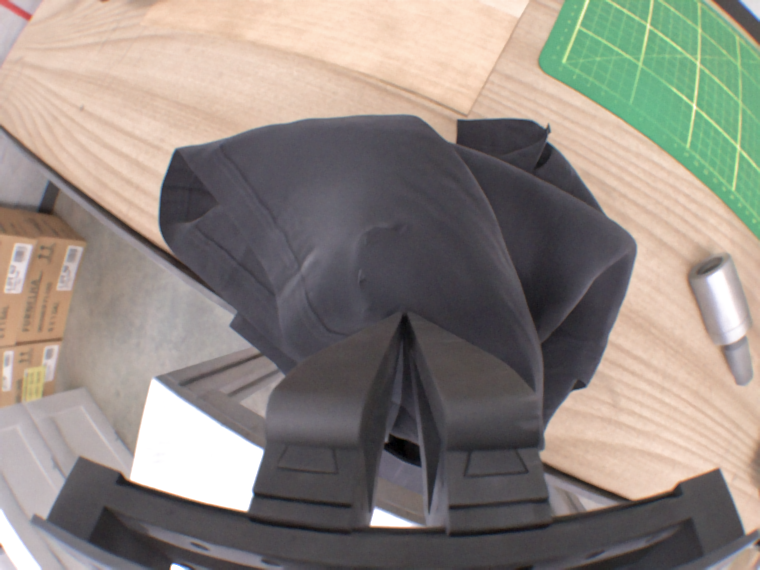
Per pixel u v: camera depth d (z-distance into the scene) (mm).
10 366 1018
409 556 52
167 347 1249
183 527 54
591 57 182
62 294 1254
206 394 298
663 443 179
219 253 198
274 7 206
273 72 209
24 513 617
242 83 212
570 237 163
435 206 151
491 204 178
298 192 183
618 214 185
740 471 166
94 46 235
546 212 169
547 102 189
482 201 159
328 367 88
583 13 182
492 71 193
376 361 93
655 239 181
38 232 1035
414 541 54
